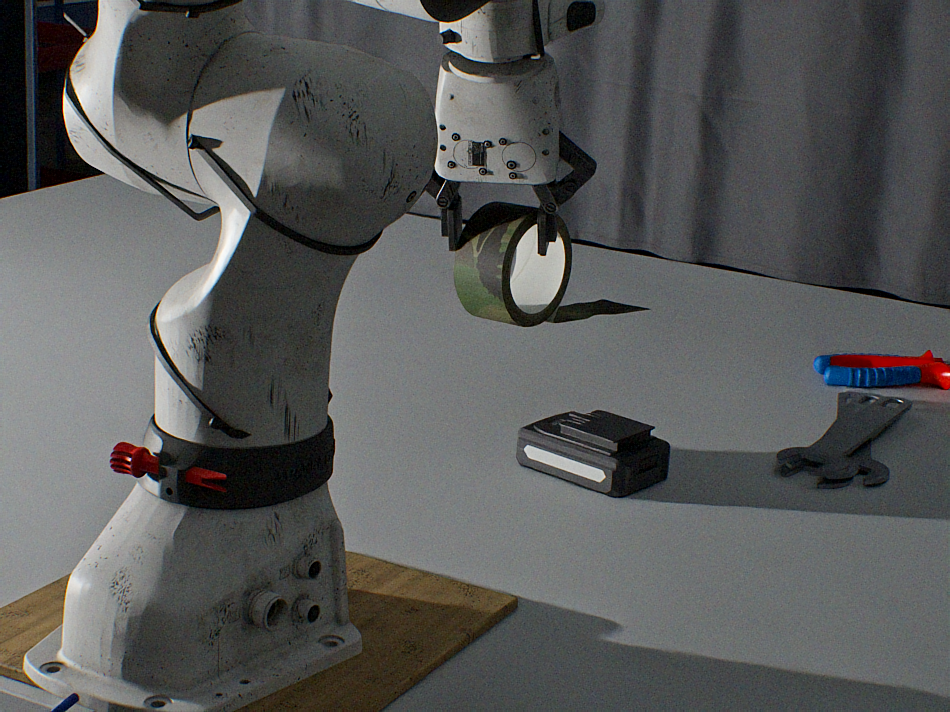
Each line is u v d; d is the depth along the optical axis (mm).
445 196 1548
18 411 1663
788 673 1248
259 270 1126
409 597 1309
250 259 1122
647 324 2036
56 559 1362
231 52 1123
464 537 1441
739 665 1256
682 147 2281
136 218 2379
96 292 2043
